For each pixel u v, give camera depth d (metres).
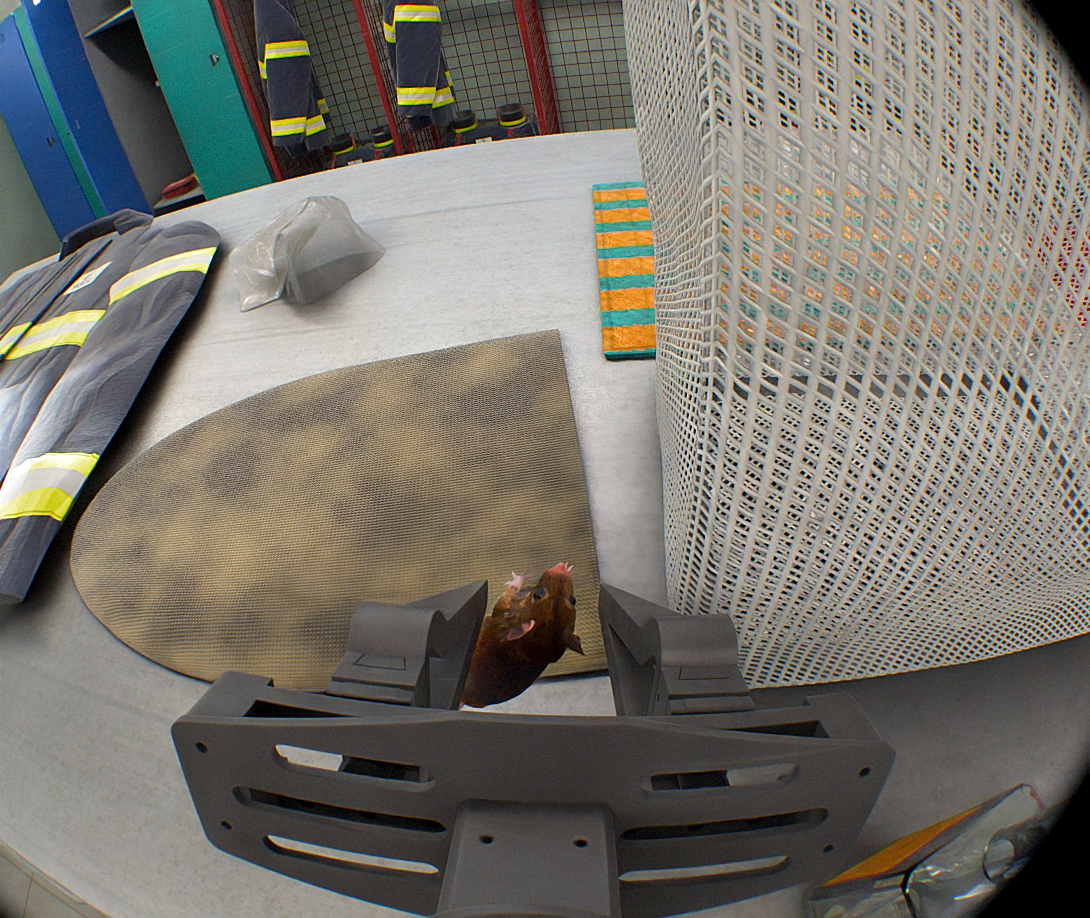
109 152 2.354
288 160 2.705
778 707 0.243
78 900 0.277
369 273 0.601
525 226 0.608
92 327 0.638
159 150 2.760
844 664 0.225
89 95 2.149
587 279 0.516
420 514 0.361
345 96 2.718
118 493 0.433
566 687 0.276
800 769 0.094
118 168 2.440
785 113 0.085
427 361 0.466
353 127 2.869
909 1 0.064
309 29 2.475
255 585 0.346
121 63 2.340
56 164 2.551
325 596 0.332
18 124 2.350
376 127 2.859
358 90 2.713
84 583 0.370
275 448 0.430
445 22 2.410
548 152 0.755
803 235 0.100
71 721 0.296
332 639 0.311
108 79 2.280
